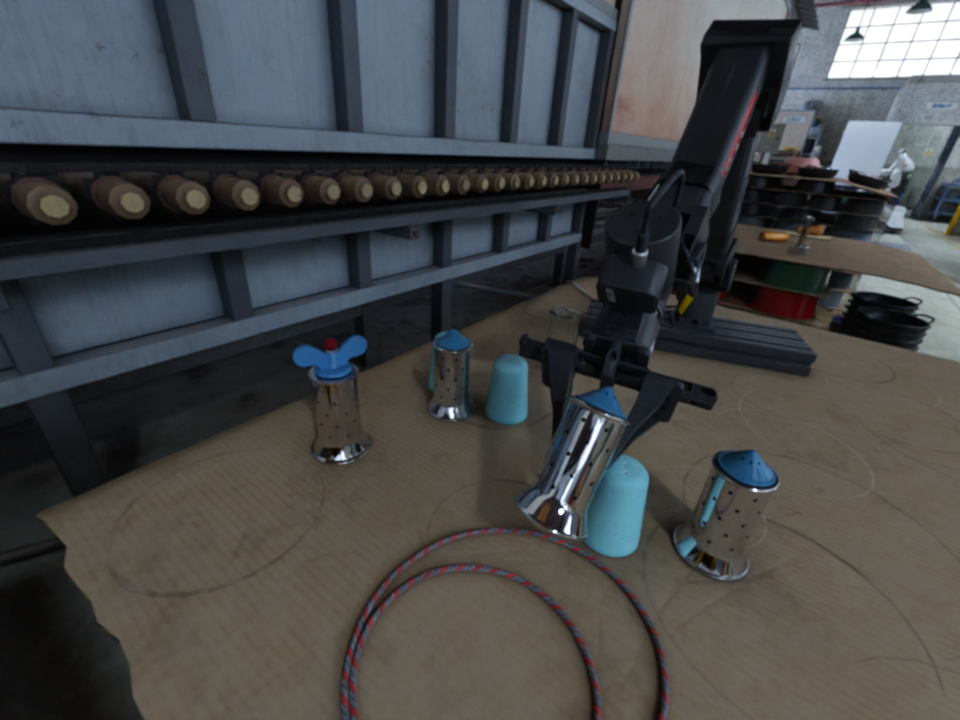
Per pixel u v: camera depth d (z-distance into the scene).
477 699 0.271
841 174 7.913
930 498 0.463
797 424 0.578
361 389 0.590
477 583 0.342
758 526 0.413
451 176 1.386
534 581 0.346
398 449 0.482
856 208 2.936
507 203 1.706
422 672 0.283
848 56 13.790
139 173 0.898
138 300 1.124
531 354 0.404
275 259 1.380
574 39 2.177
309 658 0.286
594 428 0.306
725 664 0.299
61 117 0.868
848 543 0.401
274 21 1.165
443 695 0.272
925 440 0.562
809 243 2.414
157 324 1.176
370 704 0.265
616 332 0.373
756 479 0.324
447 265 1.961
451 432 0.516
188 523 0.376
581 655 0.298
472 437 0.510
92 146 0.964
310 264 1.483
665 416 0.374
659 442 0.523
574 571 0.357
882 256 2.228
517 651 0.298
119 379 1.369
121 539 0.358
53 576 1.128
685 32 3.133
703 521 0.359
